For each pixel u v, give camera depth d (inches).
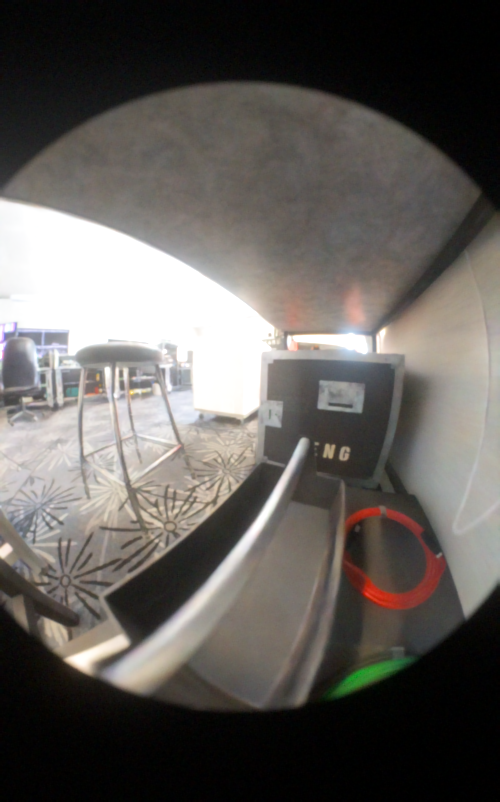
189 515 17.93
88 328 129.16
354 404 15.96
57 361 65.79
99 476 21.69
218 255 12.06
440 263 3.86
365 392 15.43
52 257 36.35
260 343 68.57
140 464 29.06
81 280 76.04
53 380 65.57
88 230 34.90
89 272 71.41
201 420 65.20
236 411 57.68
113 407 13.09
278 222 7.50
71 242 35.73
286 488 5.99
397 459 17.47
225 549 7.75
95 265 67.00
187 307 188.09
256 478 13.40
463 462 4.63
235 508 10.35
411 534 5.21
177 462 32.06
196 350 62.07
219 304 184.81
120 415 65.17
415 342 14.29
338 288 15.91
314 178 3.11
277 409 21.89
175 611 3.01
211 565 6.40
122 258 71.65
